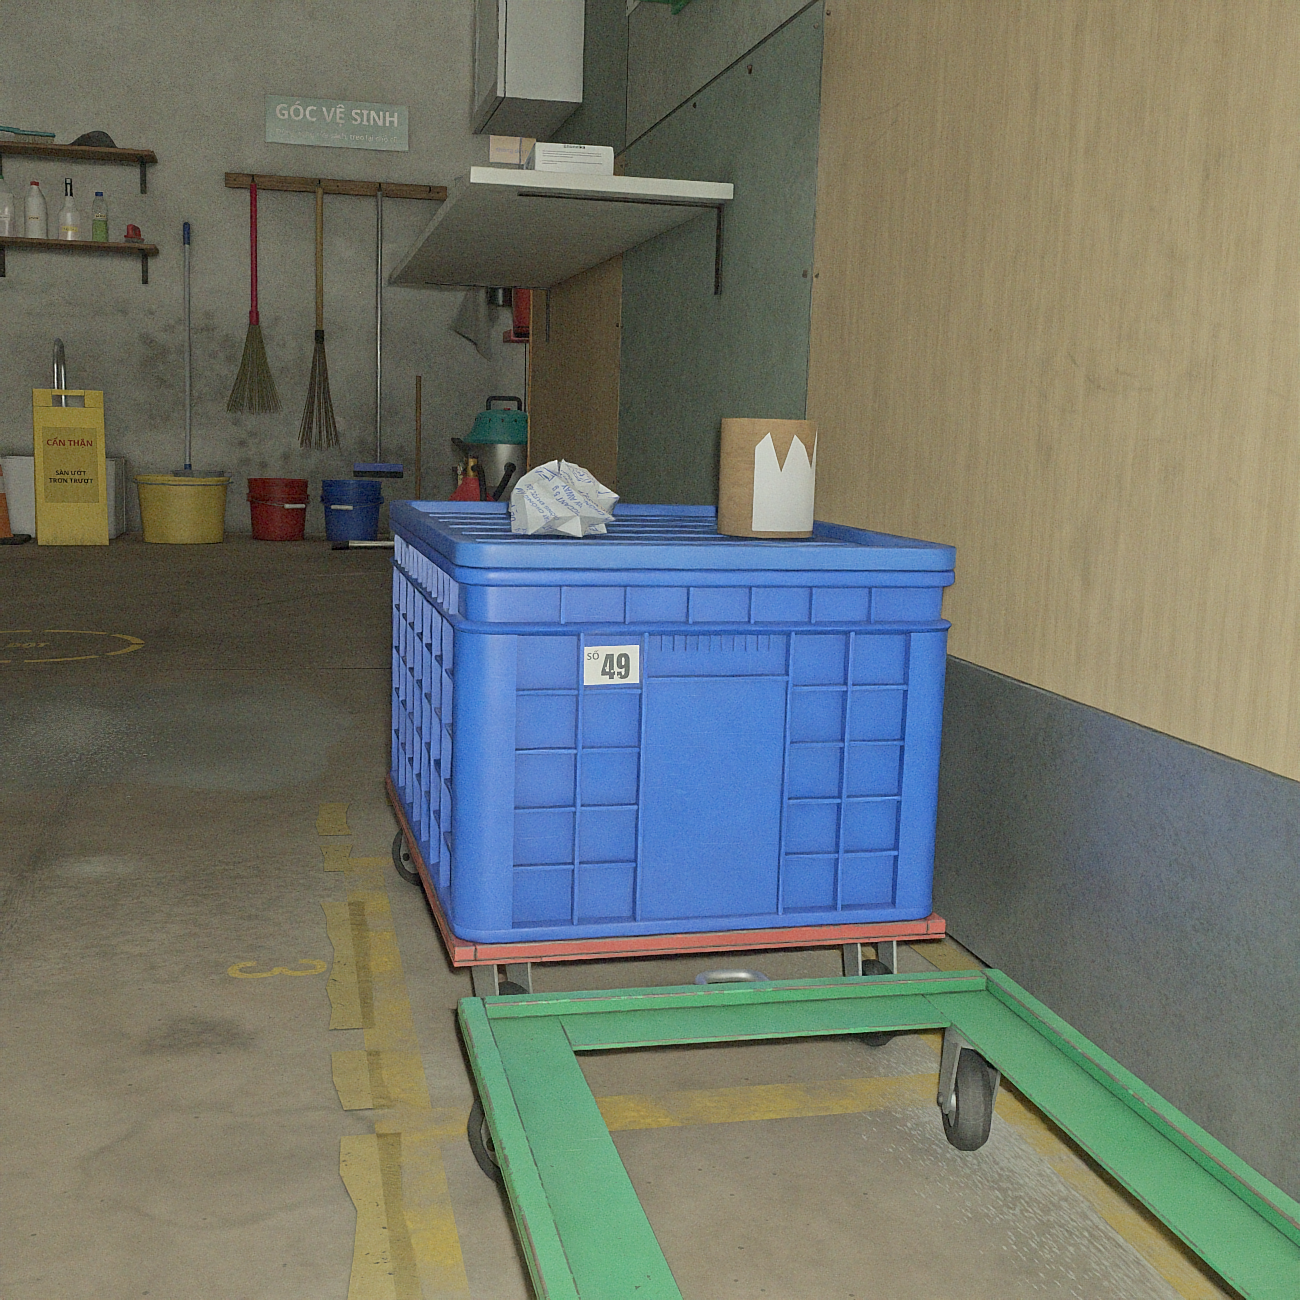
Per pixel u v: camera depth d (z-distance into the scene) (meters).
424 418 7.010
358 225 6.818
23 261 6.535
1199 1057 1.085
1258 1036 1.019
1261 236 1.012
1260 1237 0.823
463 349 7.003
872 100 1.683
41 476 5.939
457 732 1.201
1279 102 0.993
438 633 1.354
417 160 6.832
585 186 2.157
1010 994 1.137
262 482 6.441
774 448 1.420
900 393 1.610
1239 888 1.038
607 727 1.218
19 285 6.546
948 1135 1.156
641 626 1.200
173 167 6.612
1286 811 0.989
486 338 6.923
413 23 6.740
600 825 1.229
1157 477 1.134
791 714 1.256
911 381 1.581
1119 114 1.184
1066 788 1.269
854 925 1.285
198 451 6.812
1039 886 1.316
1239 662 1.037
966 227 1.452
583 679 1.197
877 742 1.270
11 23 6.387
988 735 1.410
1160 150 1.129
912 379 1.579
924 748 1.280
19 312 6.563
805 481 1.439
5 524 6.008
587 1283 0.759
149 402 6.735
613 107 3.018
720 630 1.217
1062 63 1.271
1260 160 1.013
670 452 2.580
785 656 1.247
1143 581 1.153
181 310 6.706
